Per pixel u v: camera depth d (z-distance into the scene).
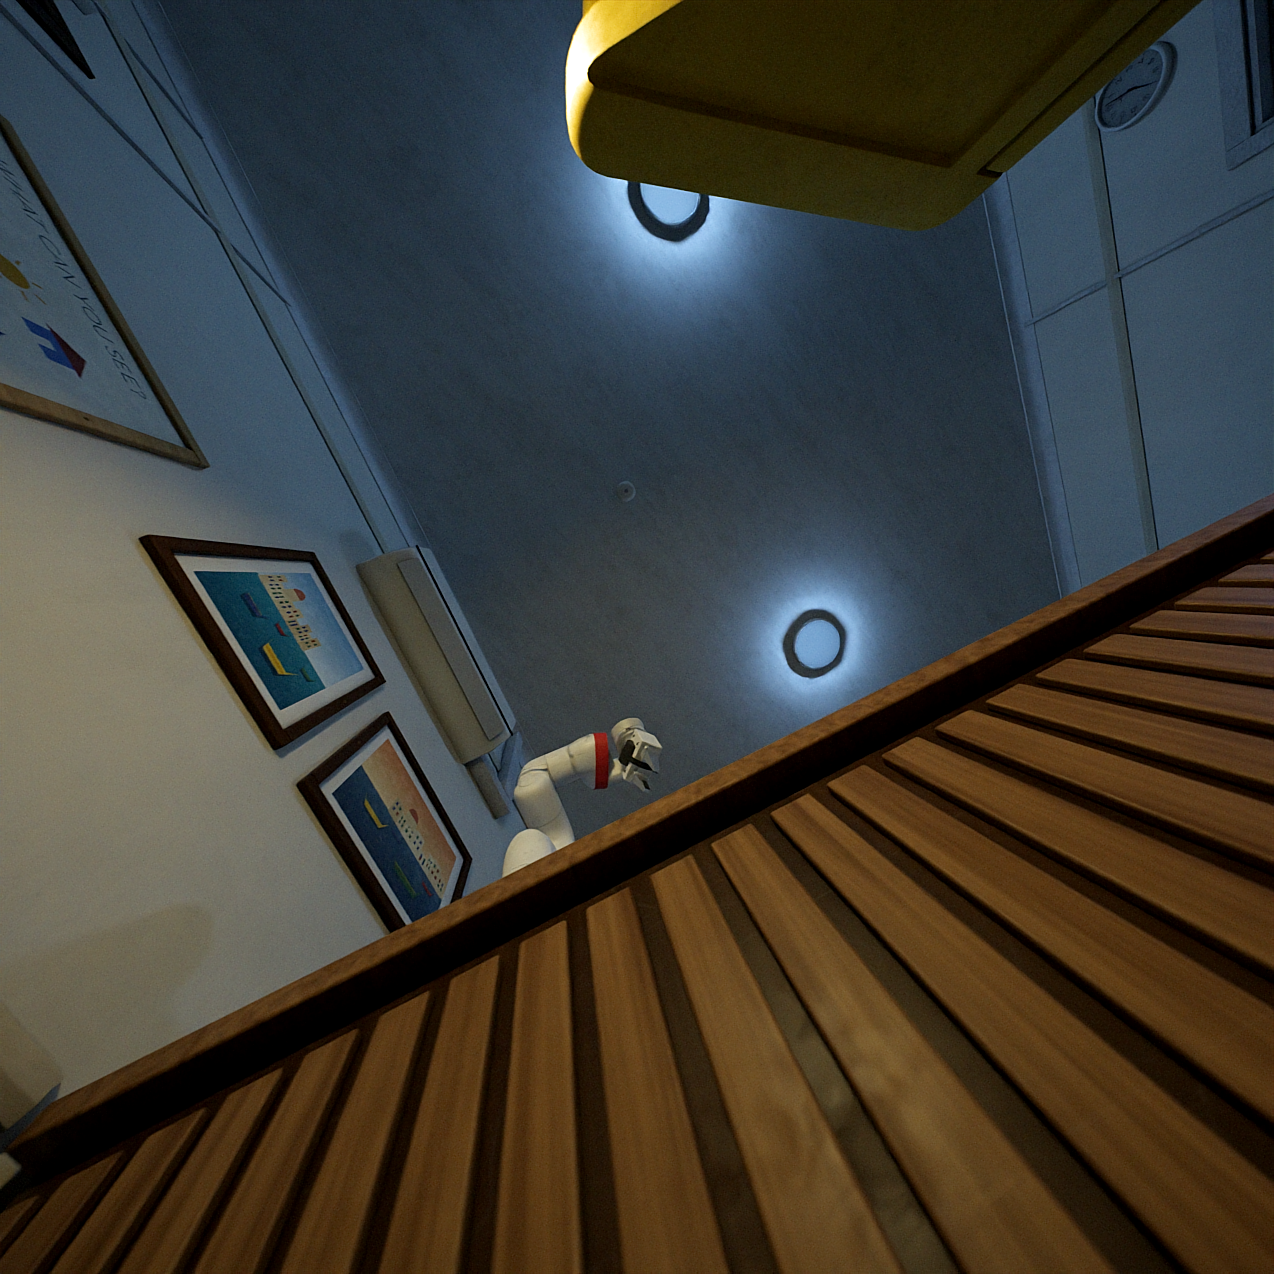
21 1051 0.378
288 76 1.951
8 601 0.522
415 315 2.170
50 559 0.586
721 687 2.764
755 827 0.404
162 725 0.635
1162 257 2.156
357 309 2.121
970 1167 0.170
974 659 0.460
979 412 2.836
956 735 0.399
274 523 1.143
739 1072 0.227
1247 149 1.822
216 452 1.035
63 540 0.613
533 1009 0.307
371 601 1.517
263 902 0.668
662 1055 0.249
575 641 2.548
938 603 2.980
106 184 1.072
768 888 0.325
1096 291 2.416
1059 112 0.592
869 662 2.943
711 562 2.637
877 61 0.544
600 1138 0.233
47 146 0.927
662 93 0.576
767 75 0.558
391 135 2.051
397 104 2.039
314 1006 0.377
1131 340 2.369
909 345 2.681
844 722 0.445
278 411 1.454
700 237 2.369
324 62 1.968
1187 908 0.218
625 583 2.556
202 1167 0.294
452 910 0.408
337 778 0.940
